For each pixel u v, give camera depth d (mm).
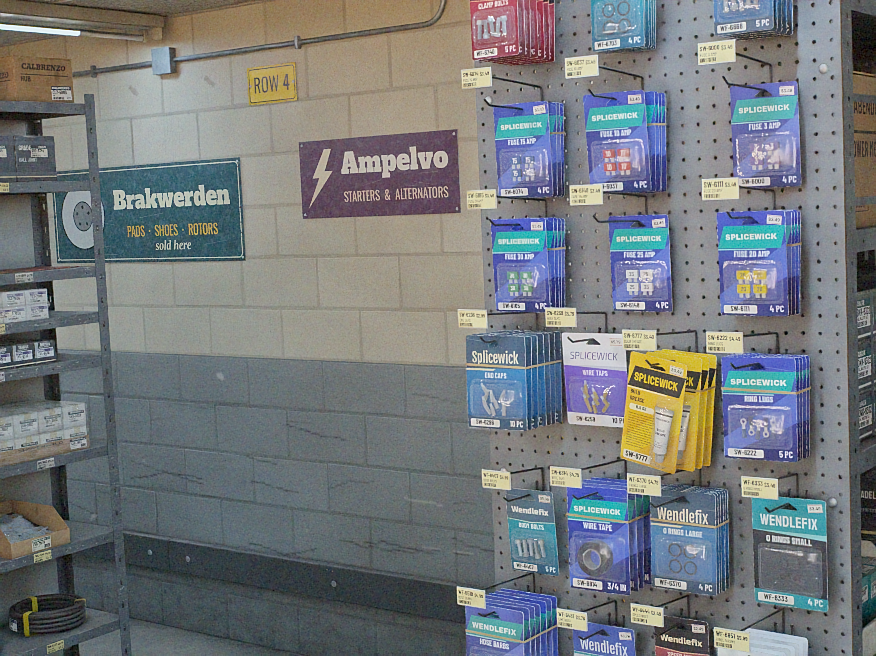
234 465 5697
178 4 5345
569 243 2144
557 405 2158
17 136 4066
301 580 5481
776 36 1887
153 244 5848
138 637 5901
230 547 5749
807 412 1916
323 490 5416
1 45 6286
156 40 5725
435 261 4981
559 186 2104
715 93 1975
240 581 5689
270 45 5320
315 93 5240
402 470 5171
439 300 4988
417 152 4974
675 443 1938
